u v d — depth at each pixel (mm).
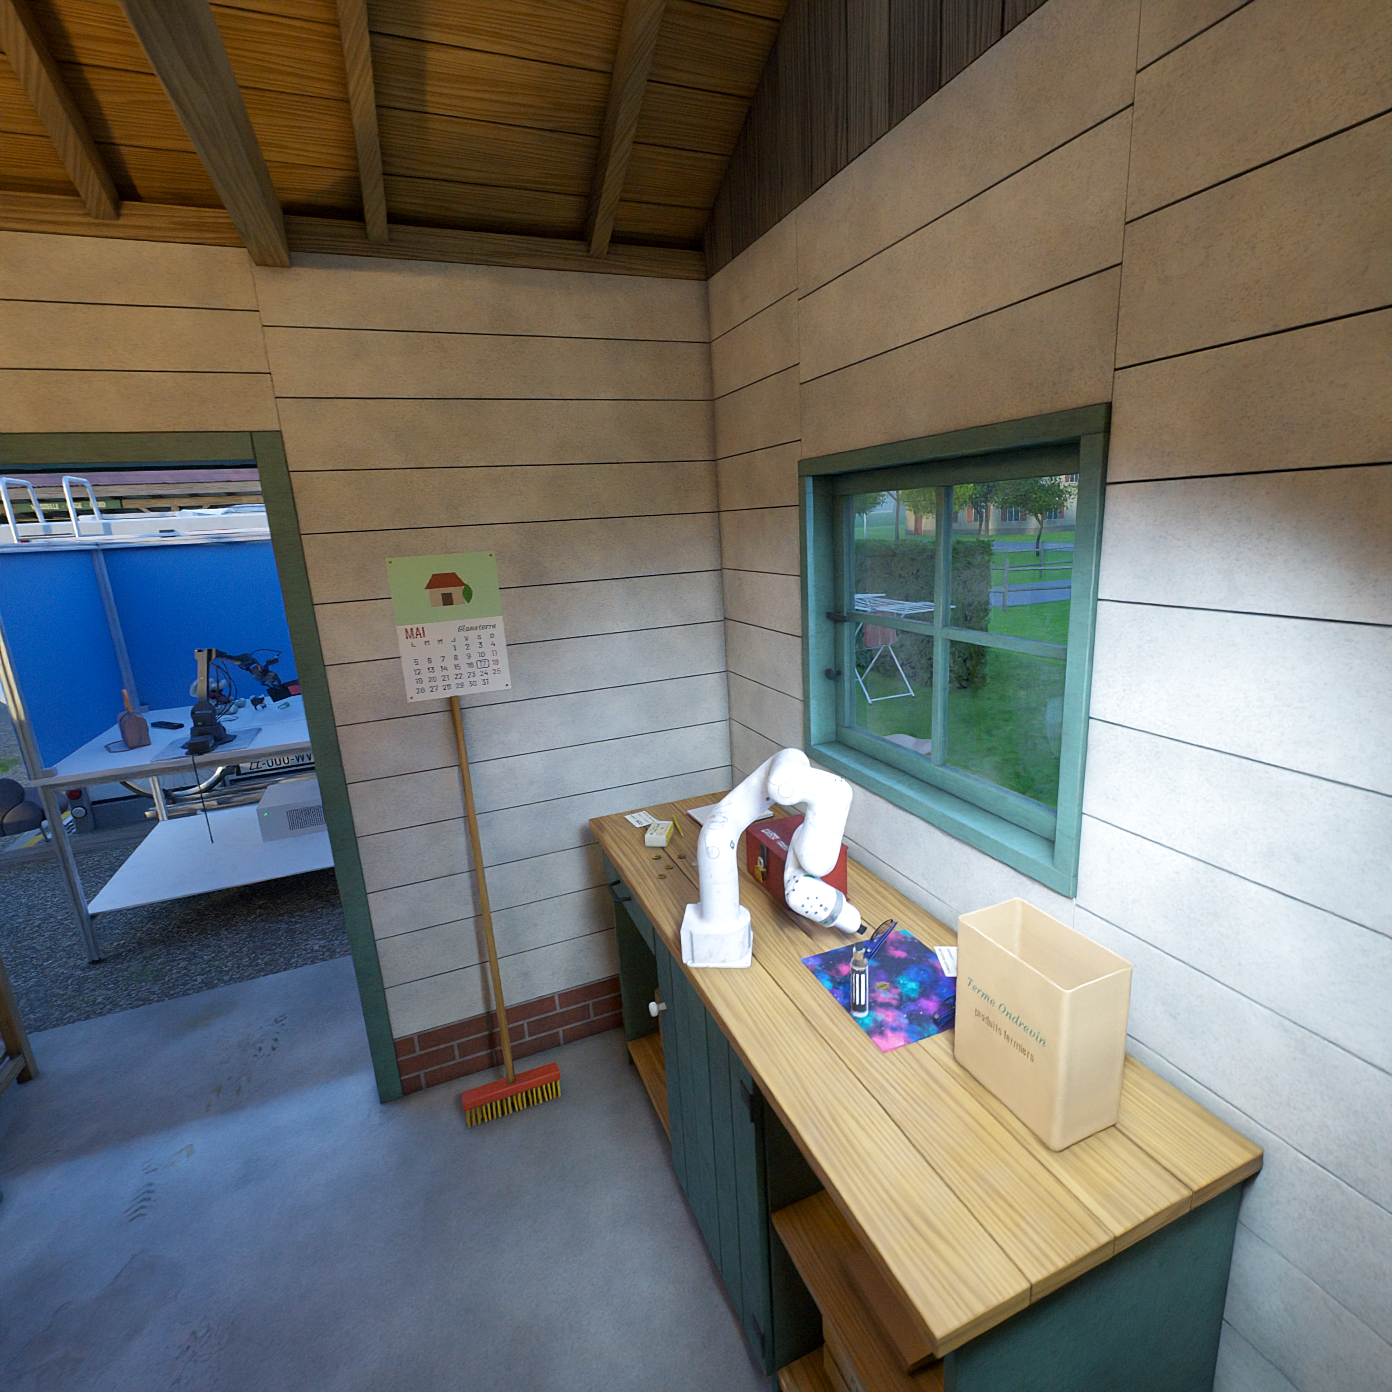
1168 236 951
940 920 1604
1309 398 832
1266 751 928
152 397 1770
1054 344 1131
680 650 2439
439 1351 1627
